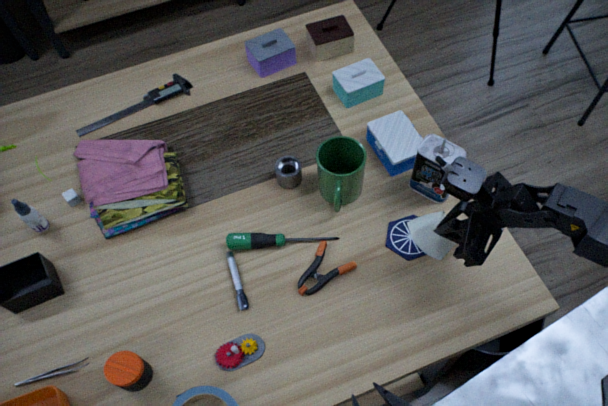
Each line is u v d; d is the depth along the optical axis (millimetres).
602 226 633
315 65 1044
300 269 883
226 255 882
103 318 850
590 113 2048
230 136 979
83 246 896
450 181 682
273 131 984
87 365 821
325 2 2343
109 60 2214
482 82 2183
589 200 654
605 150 2063
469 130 2094
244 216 919
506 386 1003
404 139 927
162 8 2324
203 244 899
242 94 1015
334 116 999
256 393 807
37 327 843
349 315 854
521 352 1027
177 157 938
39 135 979
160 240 901
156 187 901
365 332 844
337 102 1011
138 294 865
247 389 809
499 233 768
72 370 814
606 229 634
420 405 1699
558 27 2297
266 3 2338
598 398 995
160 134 980
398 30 2285
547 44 2203
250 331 843
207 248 896
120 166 912
